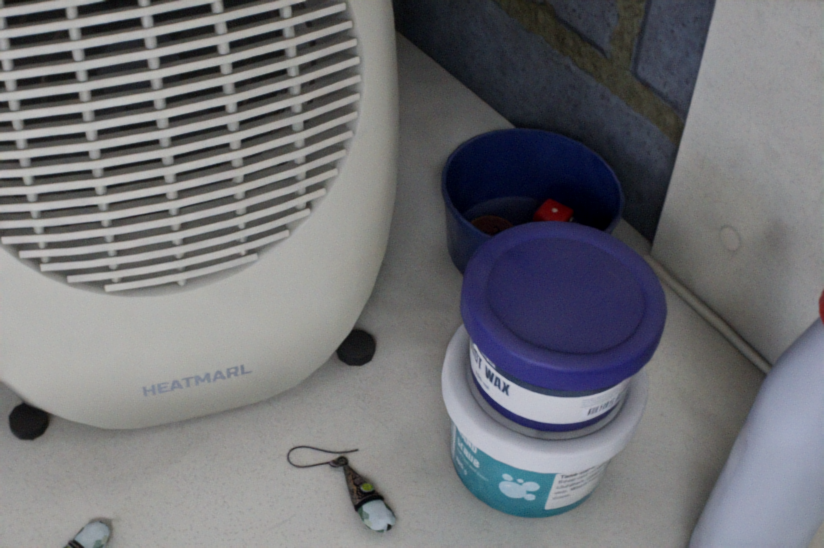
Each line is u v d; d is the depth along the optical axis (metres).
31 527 0.462
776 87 0.448
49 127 0.386
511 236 0.433
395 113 0.454
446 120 0.640
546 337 0.404
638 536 0.467
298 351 0.492
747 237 0.503
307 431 0.499
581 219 0.583
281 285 0.466
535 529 0.469
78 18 0.372
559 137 0.569
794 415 0.367
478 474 0.463
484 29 0.624
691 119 0.501
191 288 0.452
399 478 0.484
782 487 0.384
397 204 0.593
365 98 0.435
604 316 0.411
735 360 0.531
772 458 0.378
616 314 0.412
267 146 0.414
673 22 0.499
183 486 0.478
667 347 0.535
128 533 0.462
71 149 0.389
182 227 0.425
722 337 0.540
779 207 0.477
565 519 0.473
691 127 0.504
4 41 0.375
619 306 0.414
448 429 0.501
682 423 0.506
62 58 0.444
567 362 0.394
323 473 0.485
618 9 0.526
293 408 0.507
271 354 0.487
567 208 0.566
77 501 0.471
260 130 0.408
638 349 0.399
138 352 0.463
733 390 0.519
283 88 0.447
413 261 0.567
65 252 0.419
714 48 0.468
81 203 0.403
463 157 0.563
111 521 0.466
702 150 0.504
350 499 0.477
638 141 0.558
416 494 0.479
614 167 0.583
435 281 0.559
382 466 0.488
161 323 0.457
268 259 0.456
